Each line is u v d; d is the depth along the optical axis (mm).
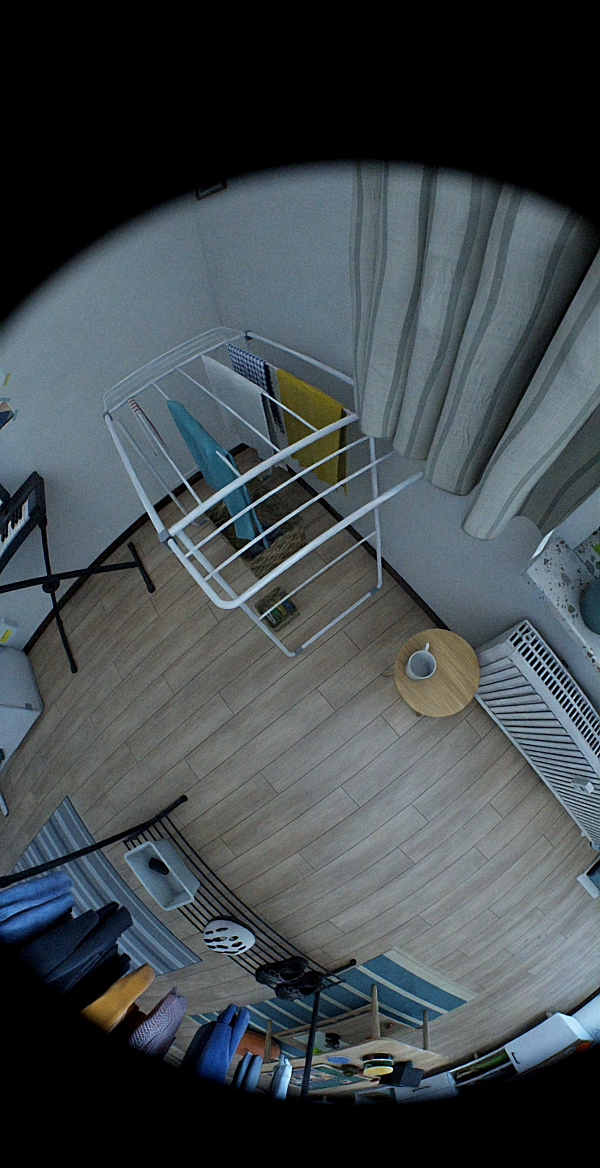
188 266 484
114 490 1198
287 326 649
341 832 1190
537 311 144
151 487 1377
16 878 286
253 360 656
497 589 875
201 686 1322
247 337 718
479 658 966
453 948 1016
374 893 1114
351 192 152
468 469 383
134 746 1238
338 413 597
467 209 72
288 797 1222
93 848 671
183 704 1300
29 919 195
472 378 242
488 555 807
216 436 1425
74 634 1357
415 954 1011
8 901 166
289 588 1437
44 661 1310
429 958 1001
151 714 1281
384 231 129
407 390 333
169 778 1213
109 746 1227
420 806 1223
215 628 1386
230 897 1077
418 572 1234
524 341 181
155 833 1136
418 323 227
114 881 1021
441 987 926
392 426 433
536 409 206
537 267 98
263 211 237
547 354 161
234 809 1197
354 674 1353
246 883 1104
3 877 243
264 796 1218
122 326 555
